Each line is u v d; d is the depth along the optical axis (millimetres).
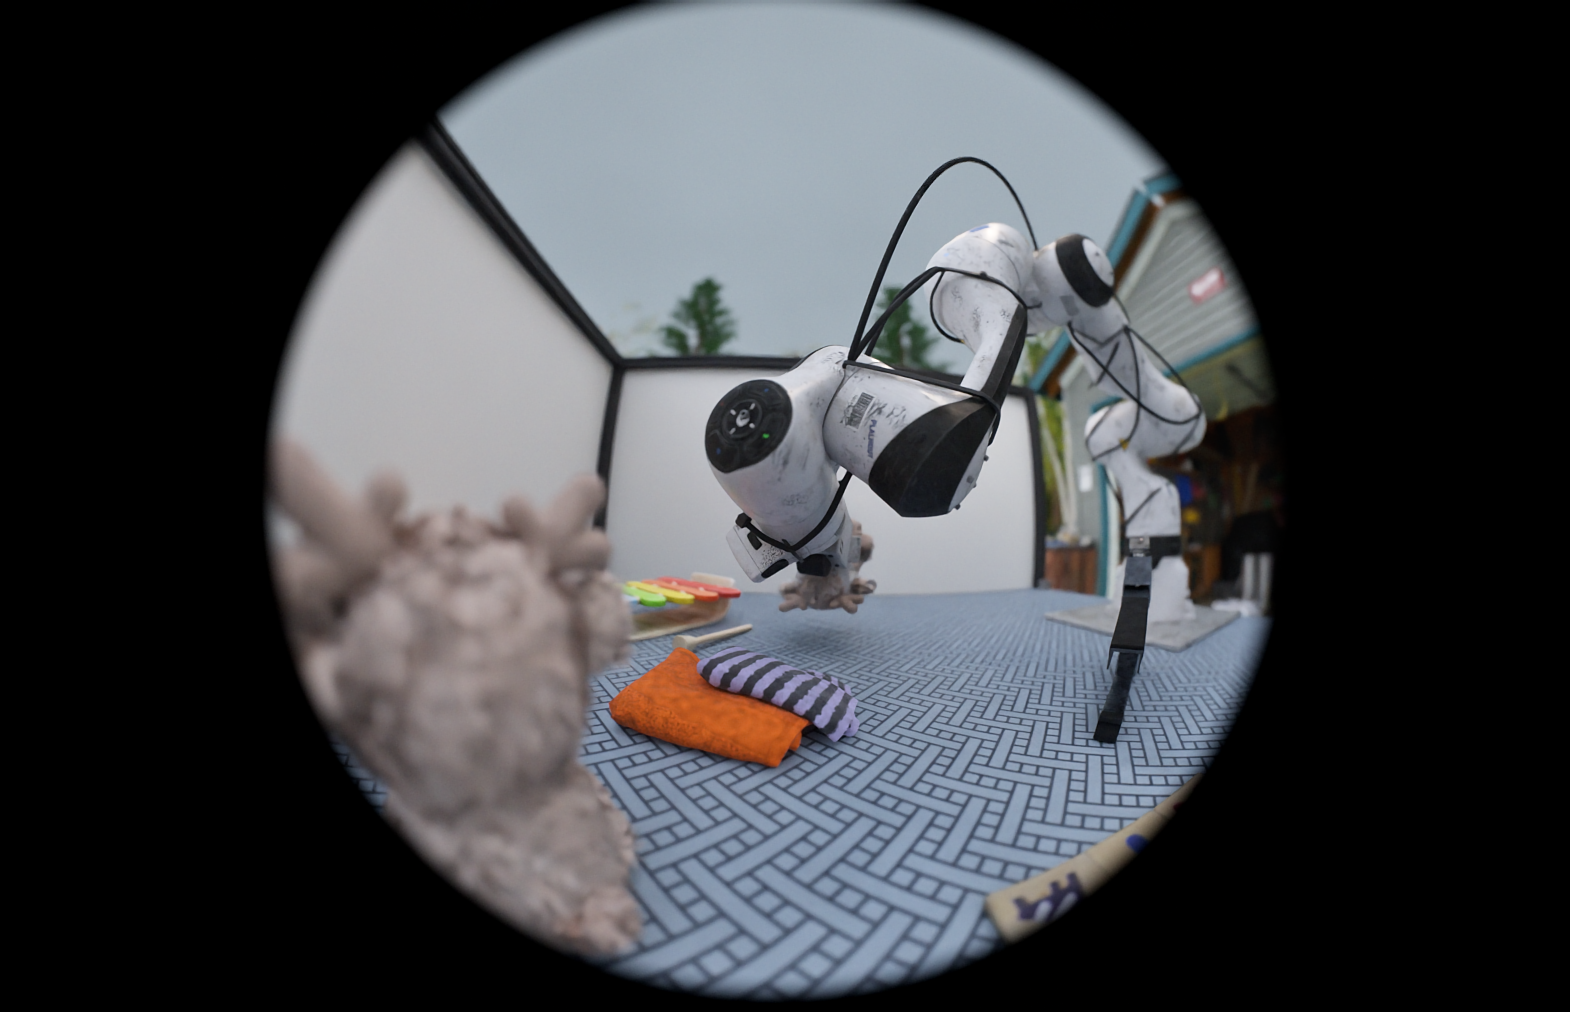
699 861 97
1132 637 155
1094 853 55
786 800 148
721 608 586
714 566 884
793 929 62
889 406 237
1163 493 348
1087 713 183
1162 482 355
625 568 880
